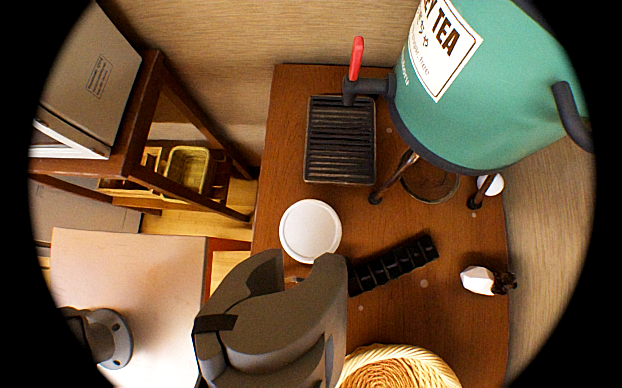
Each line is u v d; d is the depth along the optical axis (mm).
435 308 371
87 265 381
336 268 175
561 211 295
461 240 398
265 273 186
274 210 420
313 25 429
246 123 809
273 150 450
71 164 413
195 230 1250
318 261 186
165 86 543
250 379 102
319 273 165
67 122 311
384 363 338
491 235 398
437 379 290
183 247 387
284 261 397
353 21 415
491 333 355
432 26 181
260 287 180
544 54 117
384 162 438
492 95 166
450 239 399
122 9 385
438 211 412
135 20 414
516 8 112
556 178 308
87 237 395
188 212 1276
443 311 369
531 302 329
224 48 492
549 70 123
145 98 454
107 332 325
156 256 384
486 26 136
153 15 407
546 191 326
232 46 487
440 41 177
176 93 578
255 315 126
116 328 343
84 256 385
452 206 414
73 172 409
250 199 1287
